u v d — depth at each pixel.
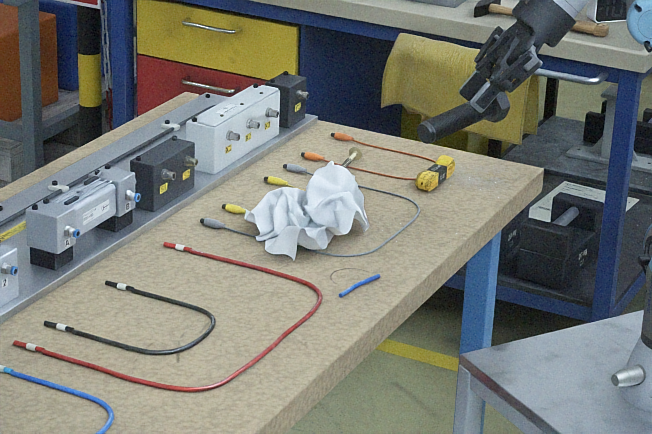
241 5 3.767
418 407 3.573
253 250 2.196
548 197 4.196
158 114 2.667
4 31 4.584
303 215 2.224
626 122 3.427
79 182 2.355
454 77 3.465
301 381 1.873
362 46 4.065
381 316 2.033
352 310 2.044
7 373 1.863
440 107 3.515
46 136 4.414
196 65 3.921
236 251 2.191
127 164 2.430
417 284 2.123
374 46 4.132
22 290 2.032
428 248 2.225
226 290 2.082
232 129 2.426
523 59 2.086
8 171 4.580
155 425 1.771
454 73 3.461
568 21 2.114
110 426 1.766
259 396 1.838
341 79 3.995
